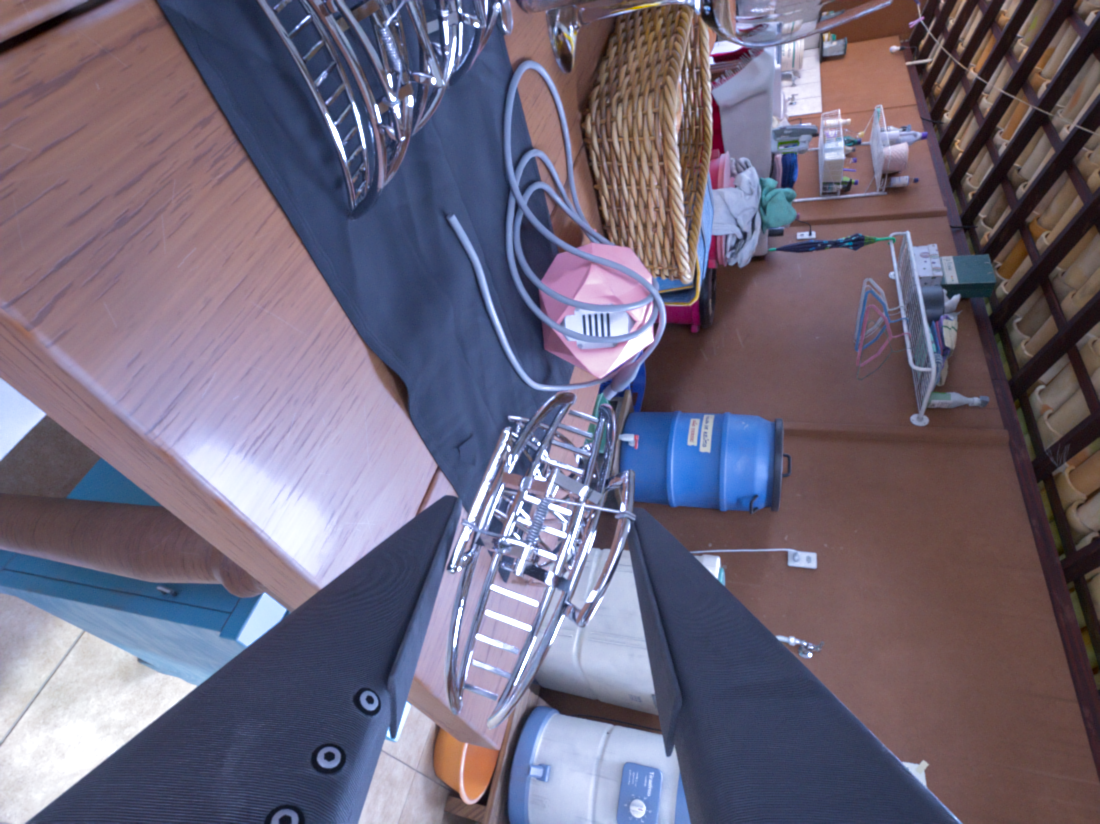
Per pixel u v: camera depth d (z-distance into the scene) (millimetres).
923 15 5707
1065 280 3040
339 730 85
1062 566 2475
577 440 550
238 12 186
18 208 135
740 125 3484
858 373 3304
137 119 159
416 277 285
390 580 121
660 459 2698
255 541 208
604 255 412
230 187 187
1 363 152
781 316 3739
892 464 2894
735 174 3022
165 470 179
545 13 431
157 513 514
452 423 326
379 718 92
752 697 96
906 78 5320
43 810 72
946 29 5270
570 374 519
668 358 3737
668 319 3684
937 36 5388
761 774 82
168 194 168
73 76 144
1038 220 3376
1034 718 2118
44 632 834
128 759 78
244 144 190
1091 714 2137
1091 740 2090
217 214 183
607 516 3089
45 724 840
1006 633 2311
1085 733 2057
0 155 131
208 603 614
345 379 243
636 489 2794
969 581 2466
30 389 160
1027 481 2744
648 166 518
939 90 5154
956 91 4850
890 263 3816
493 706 396
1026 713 2133
